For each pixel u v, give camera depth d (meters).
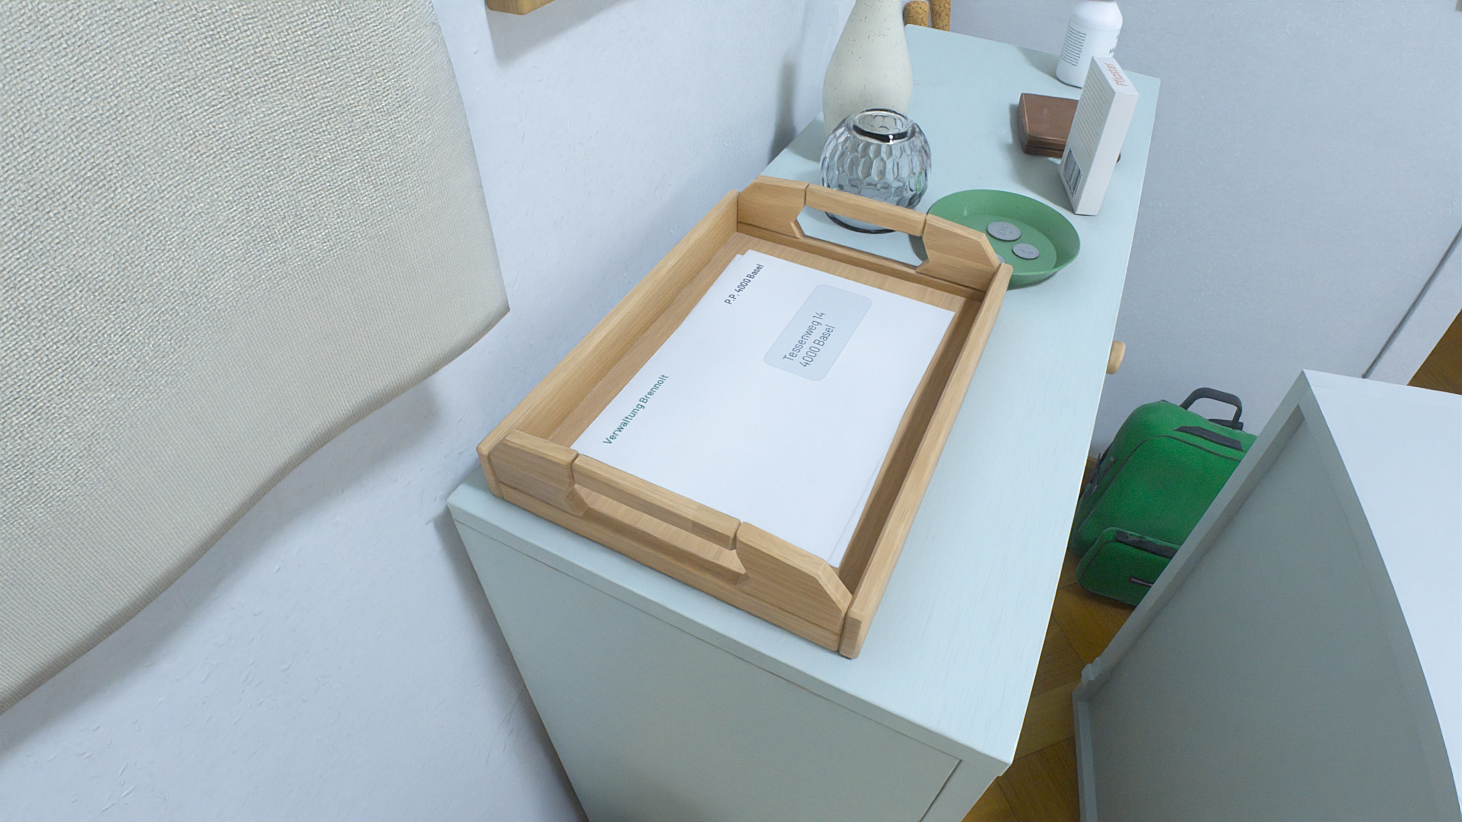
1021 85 0.840
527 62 0.399
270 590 0.353
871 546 0.397
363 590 0.416
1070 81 0.839
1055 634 1.366
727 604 0.382
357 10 0.215
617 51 0.468
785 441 0.445
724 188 0.679
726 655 0.386
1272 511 0.797
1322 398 0.717
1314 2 0.900
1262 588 0.791
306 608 0.379
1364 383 0.733
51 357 0.175
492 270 0.322
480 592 0.529
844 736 0.385
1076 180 0.646
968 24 1.134
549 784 0.762
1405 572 0.573
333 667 0.412
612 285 0.557
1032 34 1.101
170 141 0.188
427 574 0.466
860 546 0.397
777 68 0.697
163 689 0.309
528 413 0.421
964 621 0.377
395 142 0.247
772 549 0.335
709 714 0.451
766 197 0.571
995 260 0.522
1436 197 0.963
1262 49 0.967
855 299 0.541
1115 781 1.077
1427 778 0.496
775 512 0.409
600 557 0.401
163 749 0.317
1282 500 0.780
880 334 0.514
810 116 0.818
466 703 0.559
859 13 0.607
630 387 0.475
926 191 0.670
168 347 0.208
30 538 0.188
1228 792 0.776
